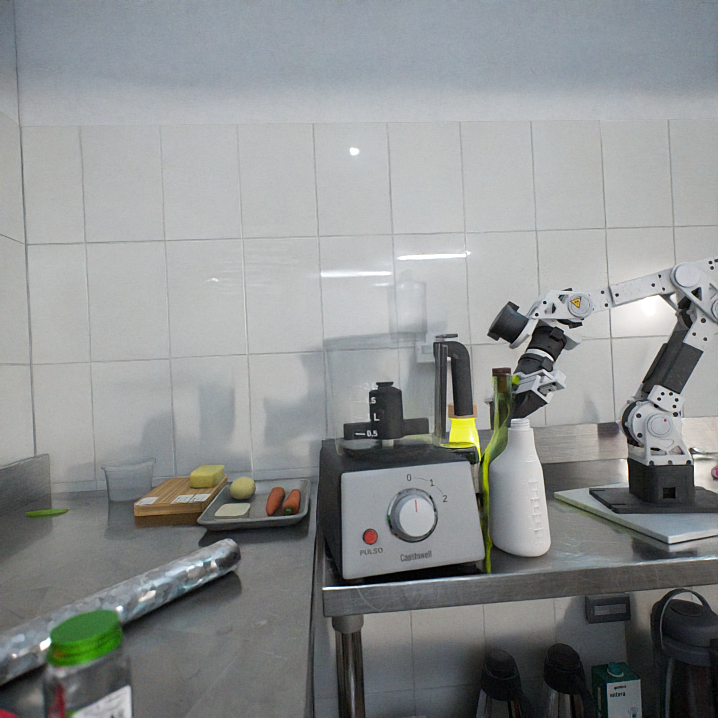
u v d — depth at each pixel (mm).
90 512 994
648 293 820
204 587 627
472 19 1280
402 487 639
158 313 1211
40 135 1194
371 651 1243
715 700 1063
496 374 796
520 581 628
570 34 1299
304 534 806
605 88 1305
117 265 1205
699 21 1326
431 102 1270
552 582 631
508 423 780
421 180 1263
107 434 1200
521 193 1282
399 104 1264
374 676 1243
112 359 1202
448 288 1265
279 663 460
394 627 1248
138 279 1209
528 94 1289
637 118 1311
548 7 1295
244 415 1225
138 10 1217
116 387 1202
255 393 1227
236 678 440
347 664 637
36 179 1192
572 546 704
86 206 1201
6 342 1100
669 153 1315
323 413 1239
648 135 1310
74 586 648
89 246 1201
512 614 1271
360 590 613
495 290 1275
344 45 1254
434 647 1255
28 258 1189
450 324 1265
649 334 1304
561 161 1291
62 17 1204
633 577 639
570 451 1246
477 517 654
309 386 1237
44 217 1193
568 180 1292
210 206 1223
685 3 1324
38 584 660
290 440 1232
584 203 1295
